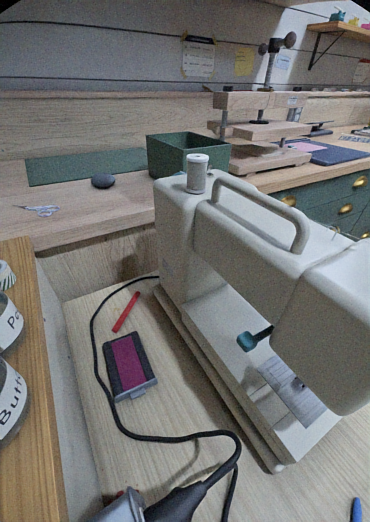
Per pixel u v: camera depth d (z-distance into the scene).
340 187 0.953
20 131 0.760
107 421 0.334
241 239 0.238
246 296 0.260
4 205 0.515
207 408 0.350
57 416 0.222
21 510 0.143
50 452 0.165
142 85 0.940
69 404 0.279
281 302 0.215
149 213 0.522
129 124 0.912
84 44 0.787
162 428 0.329
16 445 0.168
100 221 0.472
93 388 0.369
